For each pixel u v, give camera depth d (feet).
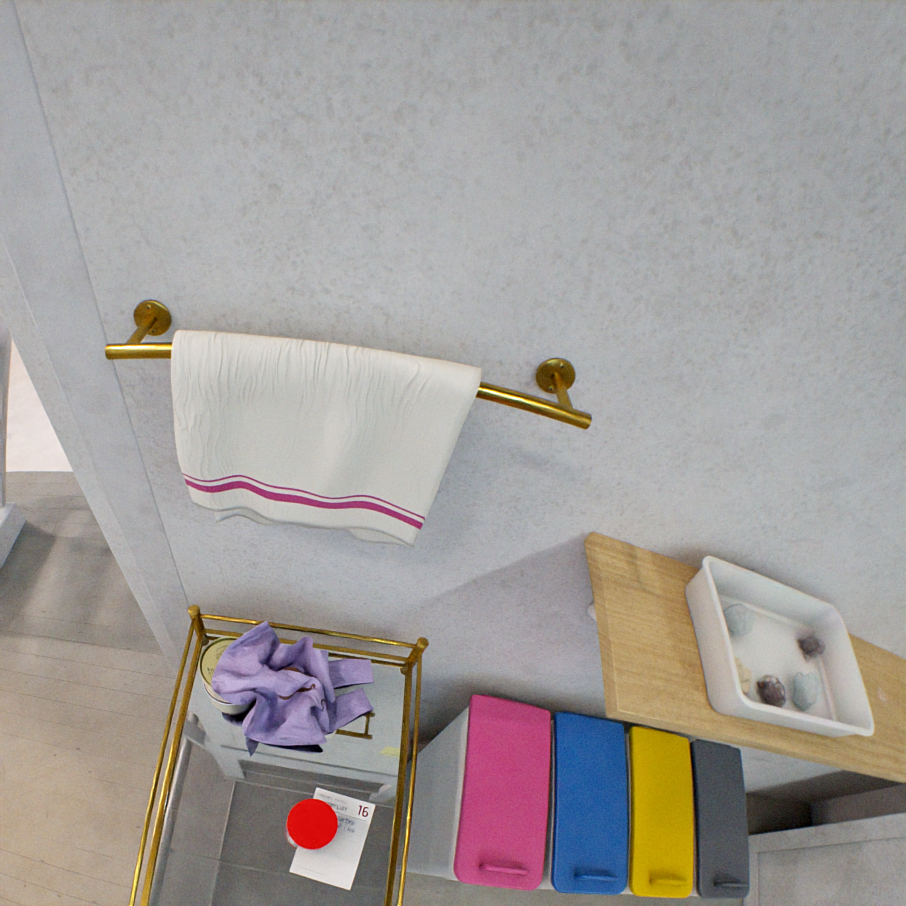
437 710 4.216
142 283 1.121
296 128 0.666
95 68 0.535
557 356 1.106
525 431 1.413
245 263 1.041
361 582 2.576
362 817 2.490
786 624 1.624
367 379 1.116
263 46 0.500
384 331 1.193
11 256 0.999
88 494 2.190
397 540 1.881
